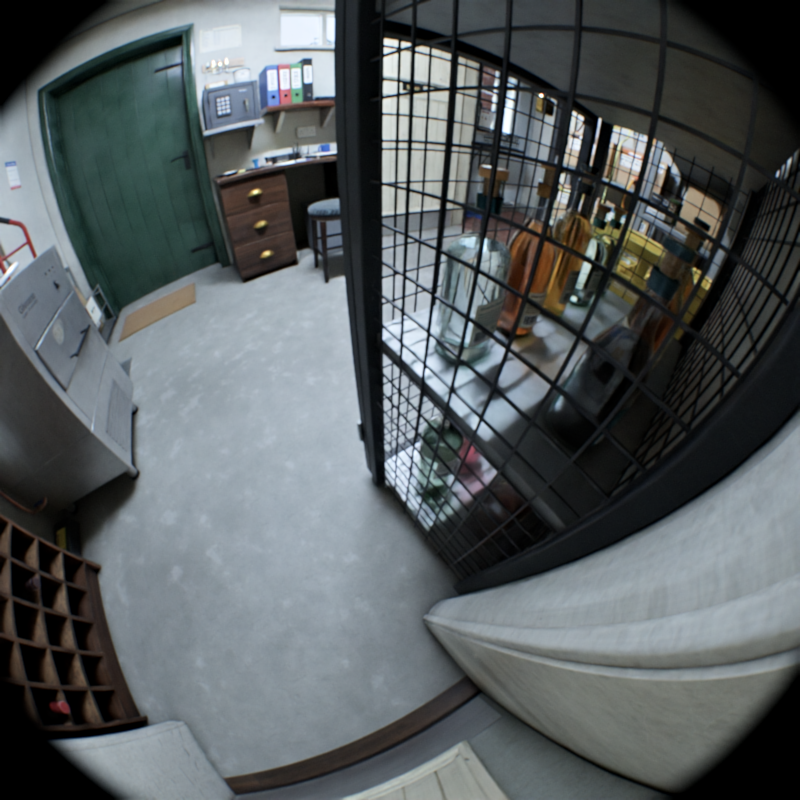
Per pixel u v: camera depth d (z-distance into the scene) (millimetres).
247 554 713
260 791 203
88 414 579
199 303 1629
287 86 1106
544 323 498
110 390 770
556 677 101
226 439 971
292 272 1847
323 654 549
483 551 662
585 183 341
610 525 182
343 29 137
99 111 568
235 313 1520
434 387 383
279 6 635
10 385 300
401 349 393
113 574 565
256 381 1165
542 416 355
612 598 94
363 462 939
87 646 309
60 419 471
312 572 700
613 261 125
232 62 866
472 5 90
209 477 865
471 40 172
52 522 546
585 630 92
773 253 108
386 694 482
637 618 70
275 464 919
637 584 84
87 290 1293
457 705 455
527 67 223
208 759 240
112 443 675
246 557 707
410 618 627
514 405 258
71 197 828
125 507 737
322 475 903
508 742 228
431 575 707
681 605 52
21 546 279
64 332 505
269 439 982
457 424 368
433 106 1579
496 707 364
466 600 397
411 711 448
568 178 1404
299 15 801
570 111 91
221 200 1358
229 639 536
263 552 724
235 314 1513
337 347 1311
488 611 255
